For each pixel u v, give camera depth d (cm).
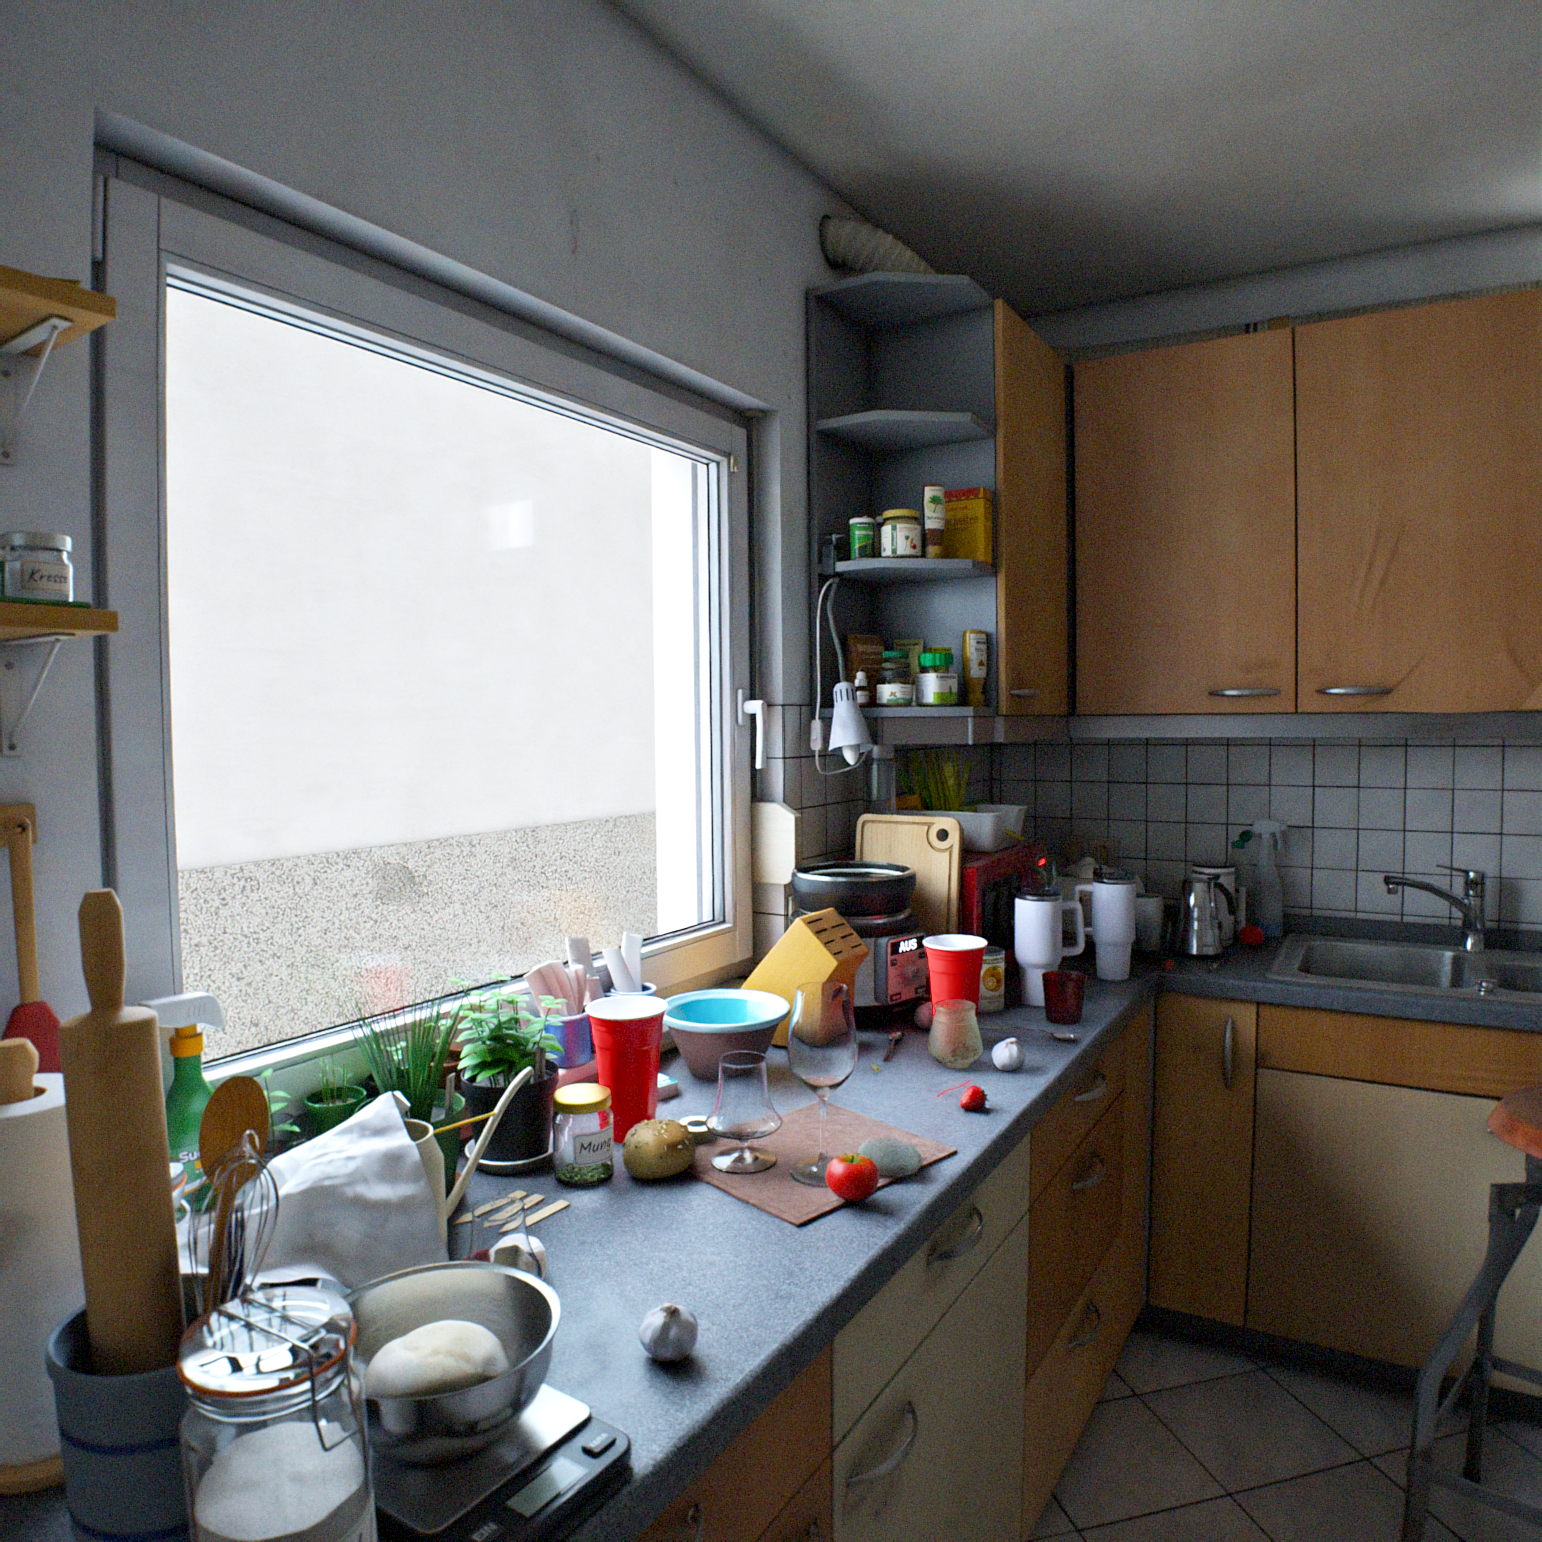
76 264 92.4
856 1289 99.4
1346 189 211.1
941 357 217.8
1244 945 243.1
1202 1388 209.0
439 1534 64.1
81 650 94.3
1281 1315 209.3
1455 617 209.4
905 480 223.6
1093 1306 183.6
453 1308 82.1
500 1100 112.1
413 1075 117.0
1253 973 216.1
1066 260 249.4
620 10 156.9
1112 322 275.0
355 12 116.7
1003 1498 145.8
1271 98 179.4
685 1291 97.4
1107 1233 193.3
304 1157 105.4
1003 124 190.2
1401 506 213.8
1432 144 192.0
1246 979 211.3
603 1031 131.1
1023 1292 150.2
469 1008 142.4
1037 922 192.8
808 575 209.3
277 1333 54.5
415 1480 68.5
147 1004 100.6
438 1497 66.9
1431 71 168.8
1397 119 184.1
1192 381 235.1
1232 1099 213.5
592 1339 89.4
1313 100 179.4
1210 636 235.9
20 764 89.9
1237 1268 213.9
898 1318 112.5
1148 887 276.6
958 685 219.3
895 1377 112.7
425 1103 120.9
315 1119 116.8
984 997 191.4
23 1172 69.0
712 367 179.9
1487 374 203.8
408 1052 111.5
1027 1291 152.5
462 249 132.0
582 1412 76.2
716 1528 82.7
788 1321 92.1
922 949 185.8
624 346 163.4
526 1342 79.6
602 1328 91.1
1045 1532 171.1
